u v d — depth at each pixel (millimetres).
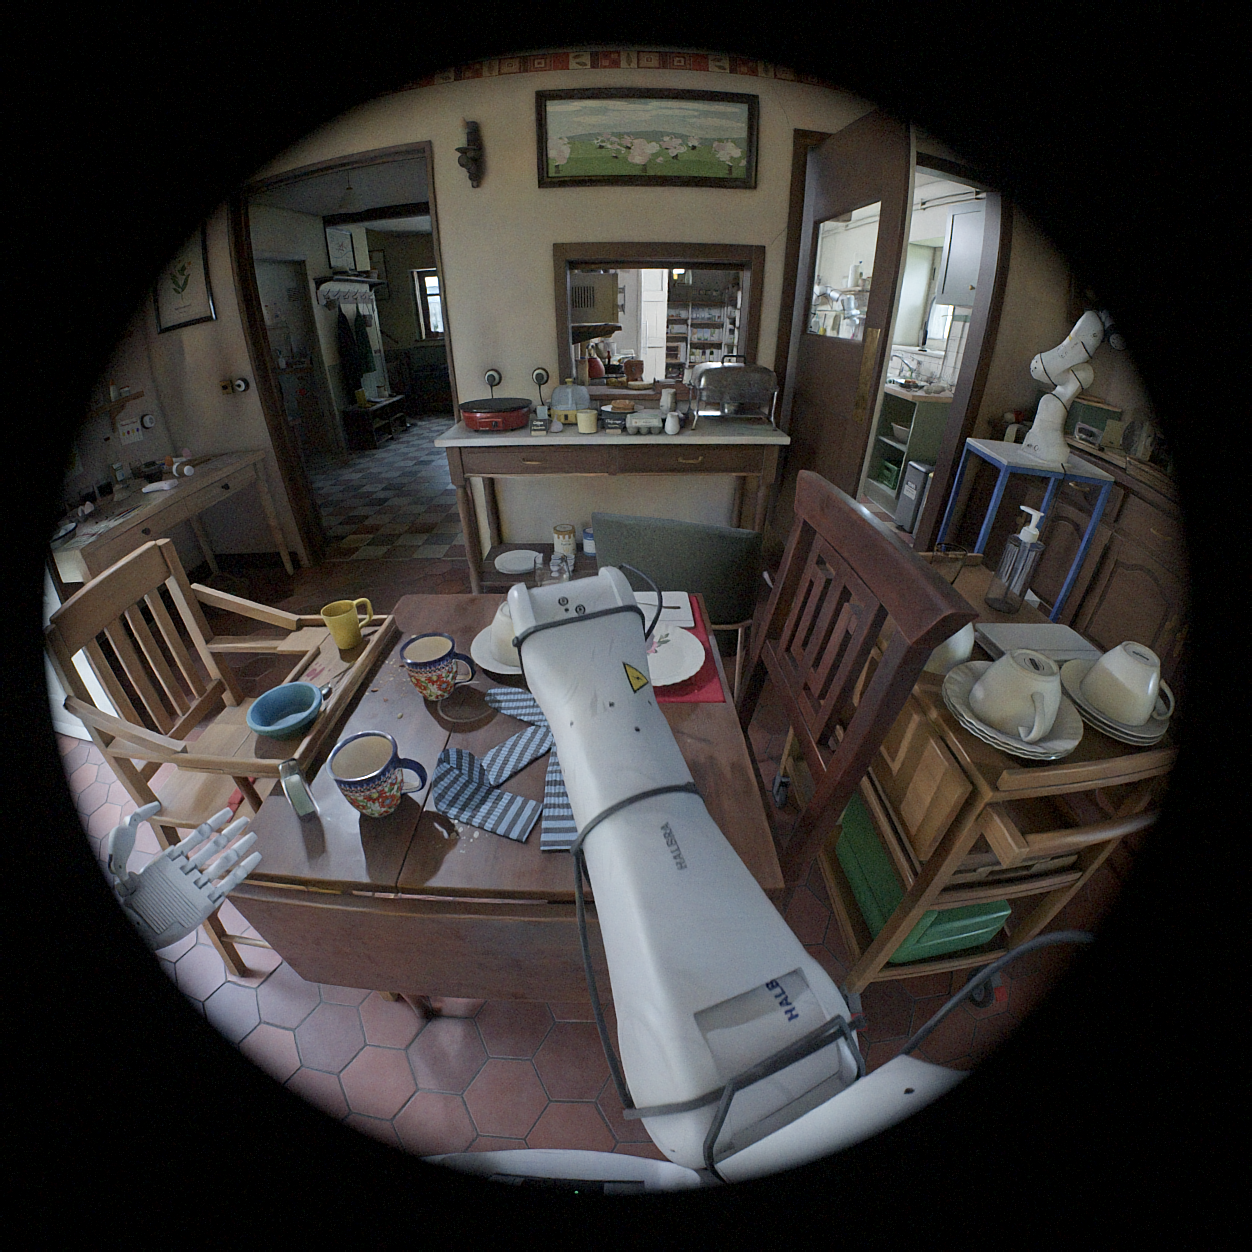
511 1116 861
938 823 653
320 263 4701
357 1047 952
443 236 2092
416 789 640
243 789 755
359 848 598
